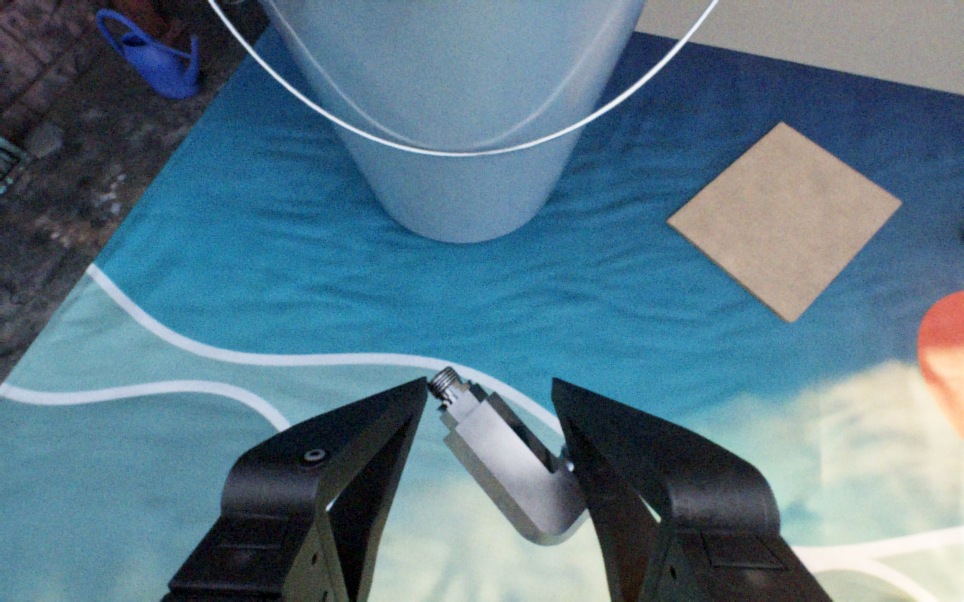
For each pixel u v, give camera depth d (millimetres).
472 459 121
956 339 317
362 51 153
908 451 285
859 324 322
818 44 415
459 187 244
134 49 1343
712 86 424
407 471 280
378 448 94
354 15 138
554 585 255
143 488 276
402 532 266
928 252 347
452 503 273
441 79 159
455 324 322
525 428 128
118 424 292
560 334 319
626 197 369
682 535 62
